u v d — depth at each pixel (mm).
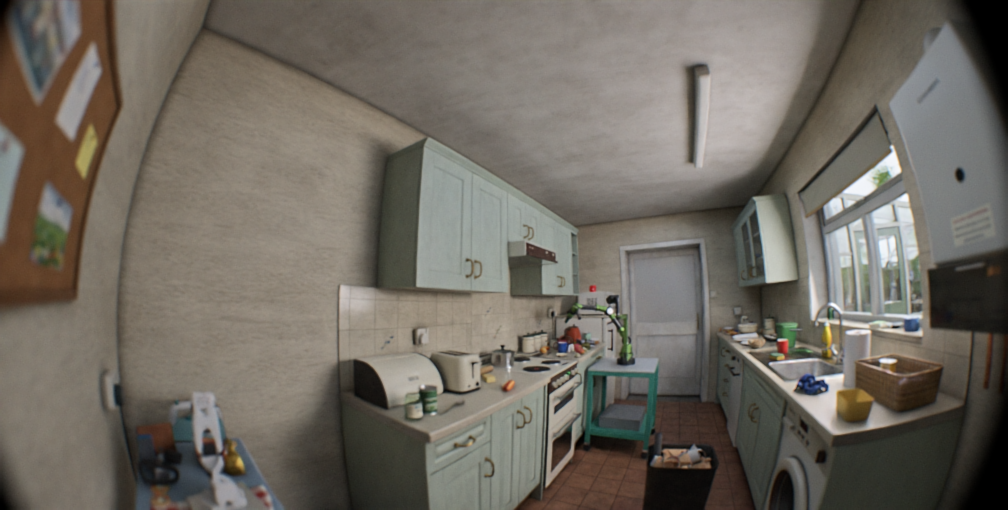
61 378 150
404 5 888
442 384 1384
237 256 932
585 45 1090
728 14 735
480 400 1273
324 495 1035
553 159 2236
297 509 906
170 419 545
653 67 1156
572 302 3959
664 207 3251
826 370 945
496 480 1221
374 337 1439
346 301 1331
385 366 1228
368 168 1503
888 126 465
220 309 855
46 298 127
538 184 2751
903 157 419
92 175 249
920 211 369
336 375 1239
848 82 641
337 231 1332
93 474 162
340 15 885
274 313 1041
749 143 1633
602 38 1035
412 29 1016
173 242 719
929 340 300
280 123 1089
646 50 1058
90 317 303
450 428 973
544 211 2587
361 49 1094
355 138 1437
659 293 3711
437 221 1475
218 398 783
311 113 1219
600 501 1479
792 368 1165
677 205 3147
